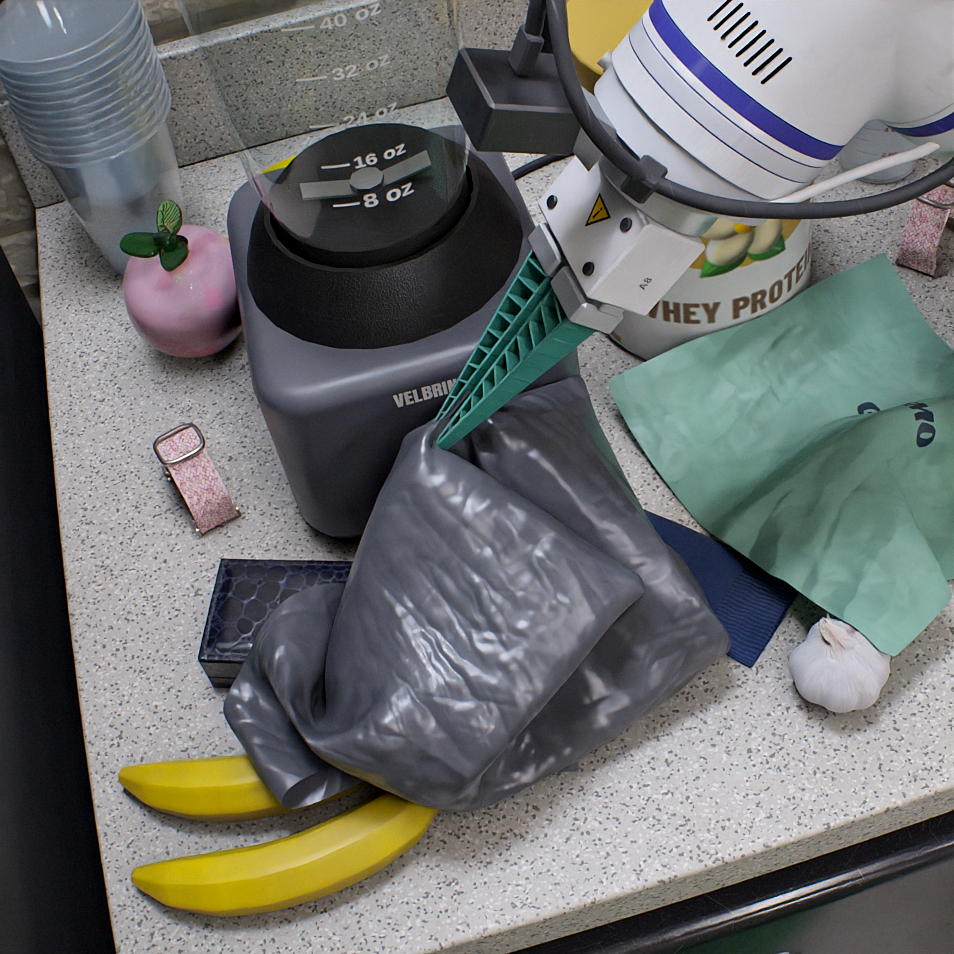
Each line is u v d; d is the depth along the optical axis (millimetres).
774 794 753
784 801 750
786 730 774
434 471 718
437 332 772
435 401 778
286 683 711
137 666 817
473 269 771
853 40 573
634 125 610
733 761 765
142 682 810
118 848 750
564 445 749
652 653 749
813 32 571
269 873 705
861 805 746
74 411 934
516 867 736
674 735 776
